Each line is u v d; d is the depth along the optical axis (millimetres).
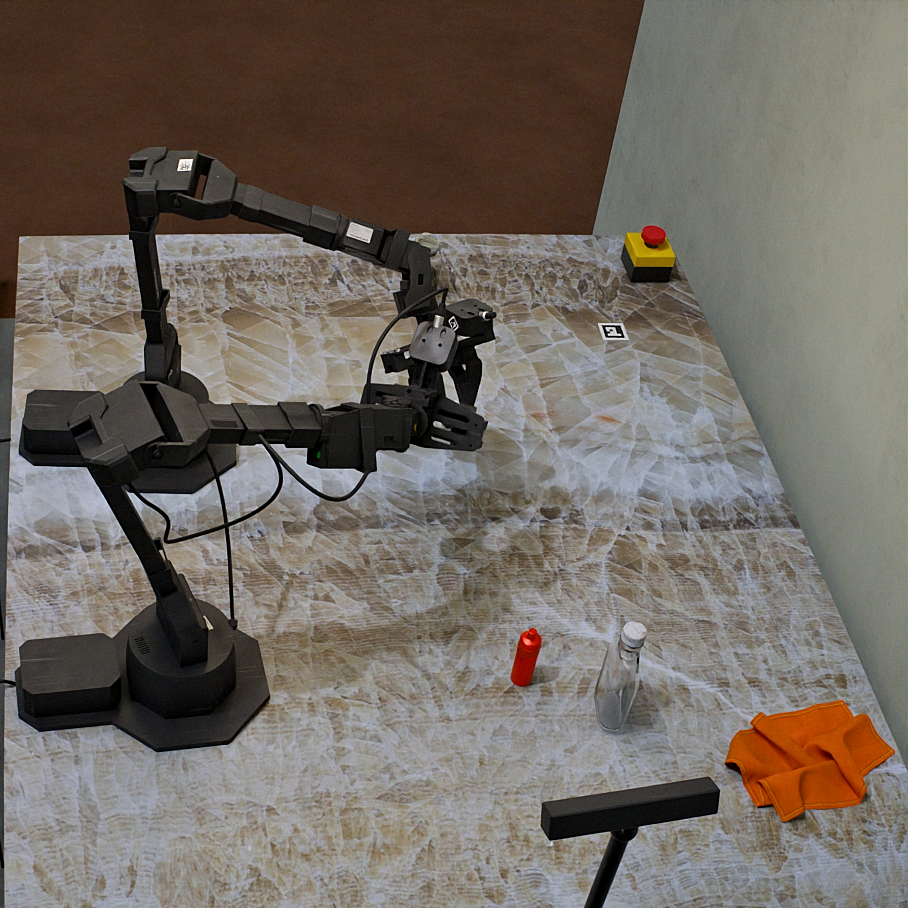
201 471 2140
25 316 2344
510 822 1802
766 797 1858
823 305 2399
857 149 2268
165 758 1803
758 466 2313
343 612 2003
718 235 2833
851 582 2310
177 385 2131
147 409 1567
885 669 2199
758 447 2344
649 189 3210
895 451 2170
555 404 2354
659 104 3137
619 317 2533
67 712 1813
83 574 1990
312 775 1814
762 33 2606
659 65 3131
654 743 1913
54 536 2030
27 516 2049
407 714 1898
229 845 1730
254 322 2402
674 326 2535
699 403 2401
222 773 1799
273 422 1650
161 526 2069
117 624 1938
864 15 2227
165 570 1711
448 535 2127
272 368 2330
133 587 1986
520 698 1939
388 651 1966
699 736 1930
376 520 2130
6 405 3319
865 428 2262
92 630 1926
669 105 3078
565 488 2224
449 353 1798
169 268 2474
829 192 2367
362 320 2440
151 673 1794
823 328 2400
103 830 1720
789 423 2534
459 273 2562
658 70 3138
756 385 2669
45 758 1778
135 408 1570
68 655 1824
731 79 2751
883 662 2206
